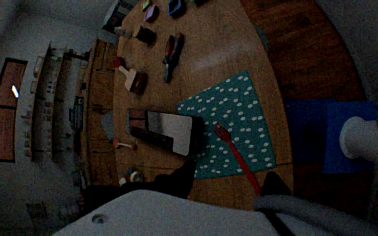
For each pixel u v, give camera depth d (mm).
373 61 261
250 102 299
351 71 532
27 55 1103
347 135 200
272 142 259
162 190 66
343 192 481
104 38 2427
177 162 420
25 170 912
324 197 594
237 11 327
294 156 834
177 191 80
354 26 326
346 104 223
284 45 936
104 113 1675
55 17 1444
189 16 447
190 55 426
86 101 1472
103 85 1732
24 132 967
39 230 665
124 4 1413
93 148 1441
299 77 861
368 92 391
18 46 924
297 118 853
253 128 290
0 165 564
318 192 644
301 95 850
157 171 476
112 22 1565
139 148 557
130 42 735
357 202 339
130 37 749
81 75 1728
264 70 281
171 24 507
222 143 335
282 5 903
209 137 359
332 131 252
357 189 384
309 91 805
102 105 1666
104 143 1581
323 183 634
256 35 293
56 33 1538
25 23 943
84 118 1413
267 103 274
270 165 255
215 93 360
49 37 1428
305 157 774
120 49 826
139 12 742
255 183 266
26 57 1091
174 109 447
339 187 522
